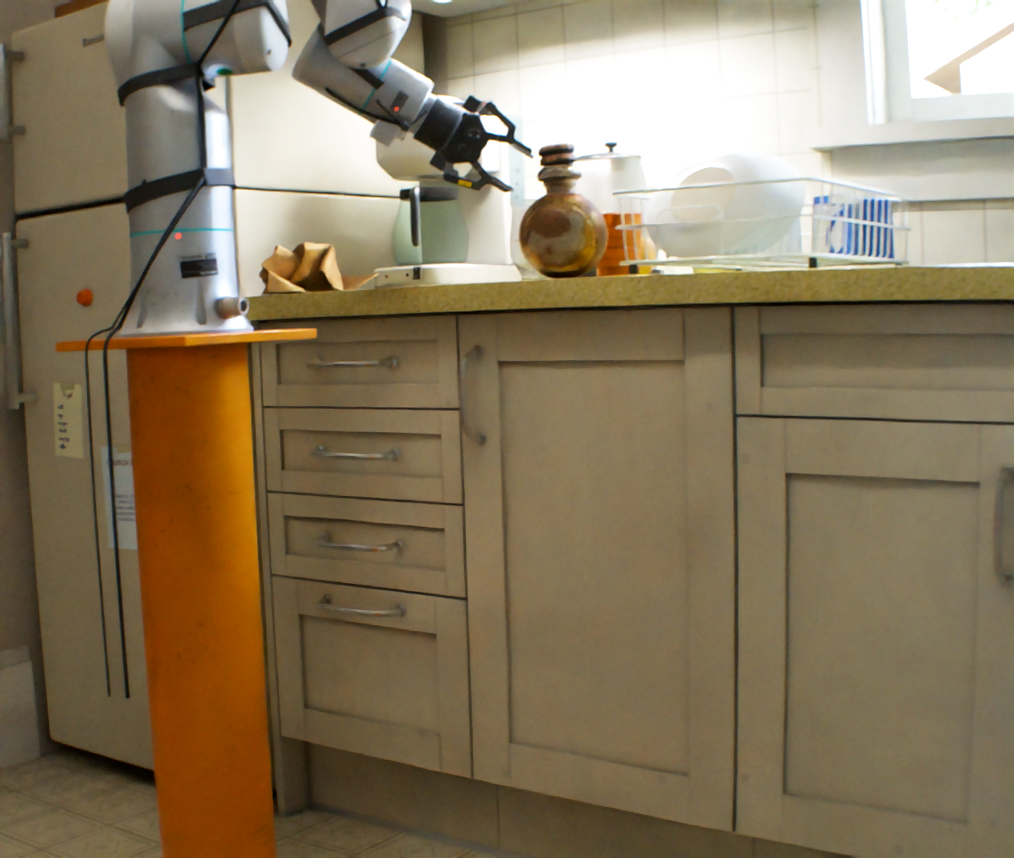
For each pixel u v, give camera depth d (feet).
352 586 7.286
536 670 6.629
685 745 6.155
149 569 5.223
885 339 5.336
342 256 8.255
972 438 5.135
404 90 6.295
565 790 6.576
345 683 7.443
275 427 7.498
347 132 8.224
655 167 7.934
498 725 6.784
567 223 6.250
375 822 7.689
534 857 7.015
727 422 5.801
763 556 5.772
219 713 5.247
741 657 5.895
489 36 8.538
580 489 6.344
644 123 7.938
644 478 6.123
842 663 5.626
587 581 6.382
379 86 6.261
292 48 7.805
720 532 5.888
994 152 6.638
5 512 8.804
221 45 4.943
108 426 4.920
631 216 6.576
